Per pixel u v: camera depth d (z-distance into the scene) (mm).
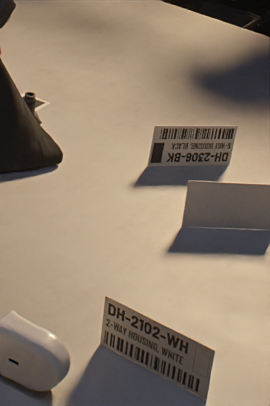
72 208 1217
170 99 1544
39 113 1433
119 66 1629
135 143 1395
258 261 1174
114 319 978
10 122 1271
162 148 1339
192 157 1357
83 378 948
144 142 1402
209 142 1358
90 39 1714
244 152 1420
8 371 922
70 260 1118
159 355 961
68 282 1081
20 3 1819
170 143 1340
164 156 1344
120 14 1846
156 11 1890
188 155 1355
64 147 1353
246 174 1362
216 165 1373
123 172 1316
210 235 1209
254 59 1746
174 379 960
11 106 1275
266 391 971
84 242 1154
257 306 1094
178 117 1491
